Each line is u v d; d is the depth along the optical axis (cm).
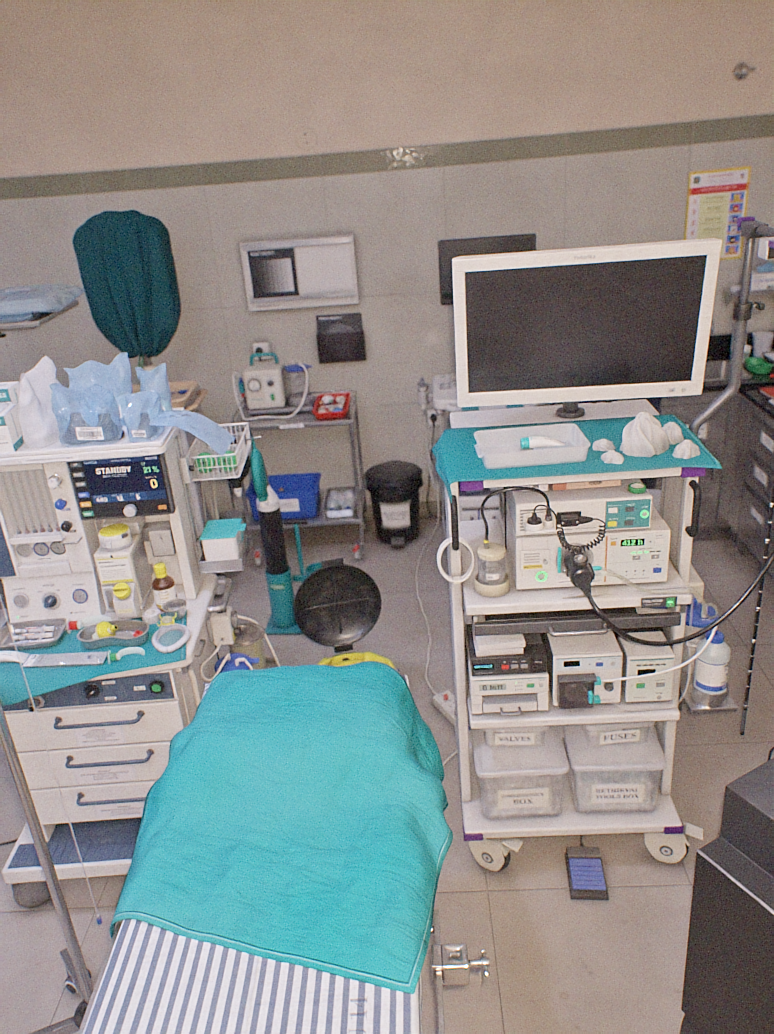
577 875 250.6
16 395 233.7
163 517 254.0
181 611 242.3
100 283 393.7
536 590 221.2
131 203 423.5
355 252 431.3
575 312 209.9
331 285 433.6
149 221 384.6
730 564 417.6
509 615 224.1
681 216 421.2
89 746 239.7
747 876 175.8
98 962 241.5
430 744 196.5
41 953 245.8
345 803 172.7
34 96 404.6
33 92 403.9
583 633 215.4
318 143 410.5
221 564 251.0
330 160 413.1
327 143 410.4
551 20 387.0
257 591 428.8
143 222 383.4
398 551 457.1
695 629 256.1
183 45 394.1
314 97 402.1
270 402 430.6
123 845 251.8
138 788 245.3
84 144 413.0
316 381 460.9
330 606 305.3
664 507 234.3
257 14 388.2
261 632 285.6
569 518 208.6
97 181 419.5
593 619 218.1
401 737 183.2
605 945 233.9
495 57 393.6
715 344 446.0
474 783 267.7
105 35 393.2
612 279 205.0
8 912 259.9
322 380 460.6
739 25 386.8
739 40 389.3
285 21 389.1
